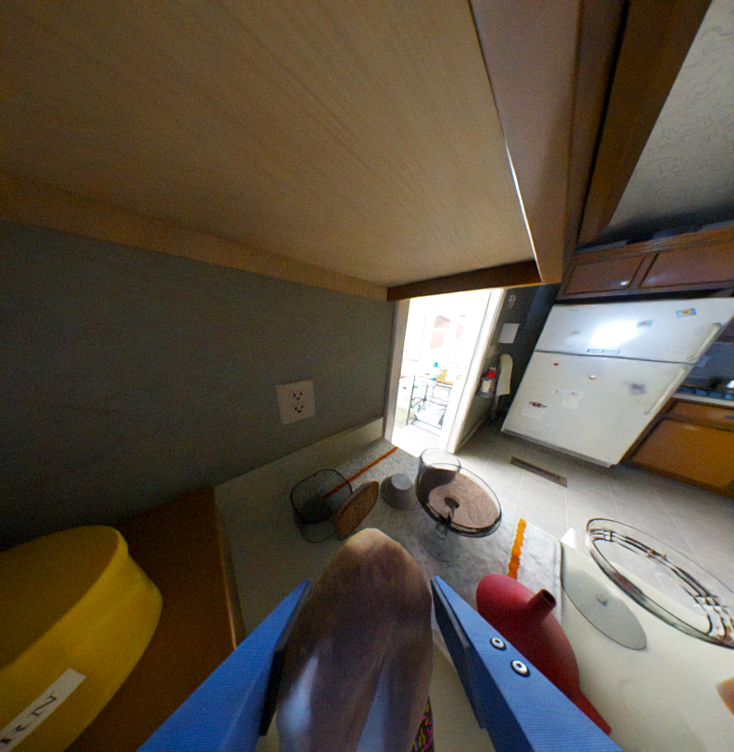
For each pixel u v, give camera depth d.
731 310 0.950
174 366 0.221
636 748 0.150
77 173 0.125
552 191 0.090
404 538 0.294
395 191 0.131
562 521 1.025
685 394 1.183
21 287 0.146
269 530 0.301
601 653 0.195
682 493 1.245
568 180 0.083
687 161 0.858
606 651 0.196
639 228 1.381
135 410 0.210
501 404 2.409
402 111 0.083
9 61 0.072
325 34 0.062
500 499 1.148
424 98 0.078
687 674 0.184
